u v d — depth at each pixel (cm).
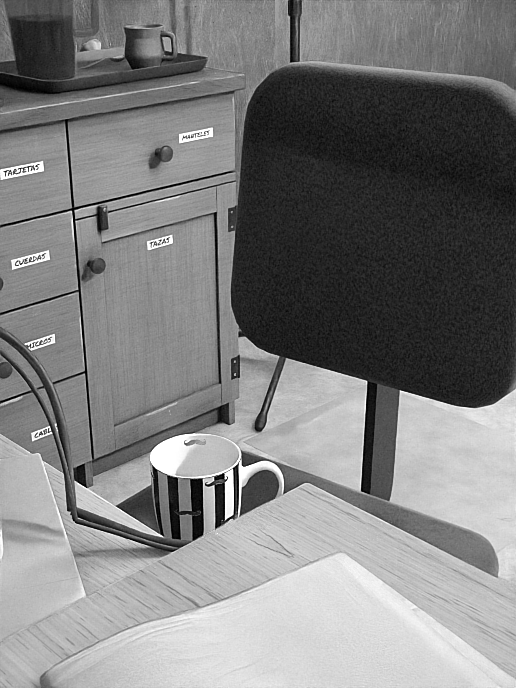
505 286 110.8
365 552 48.5
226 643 41.7
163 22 252.6
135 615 44.4
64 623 44.0
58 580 58.2
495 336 112.9
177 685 38.7
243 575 46.9
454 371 116.8
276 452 233.5
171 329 222.7
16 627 54.5
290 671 40.2
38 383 201.4
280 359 255.7
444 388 118.1
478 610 44.5
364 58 305.6
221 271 227.1
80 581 58.2
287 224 125.4
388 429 134.2
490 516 209.0
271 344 131.1
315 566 46.6
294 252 125.7
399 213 116.2
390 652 41.0
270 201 126.0
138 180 204.6
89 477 219.7
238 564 47.7
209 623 42.9
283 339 129.8
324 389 262.9
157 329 219.9
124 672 39.6
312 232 123.5
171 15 253.6
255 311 131.4
